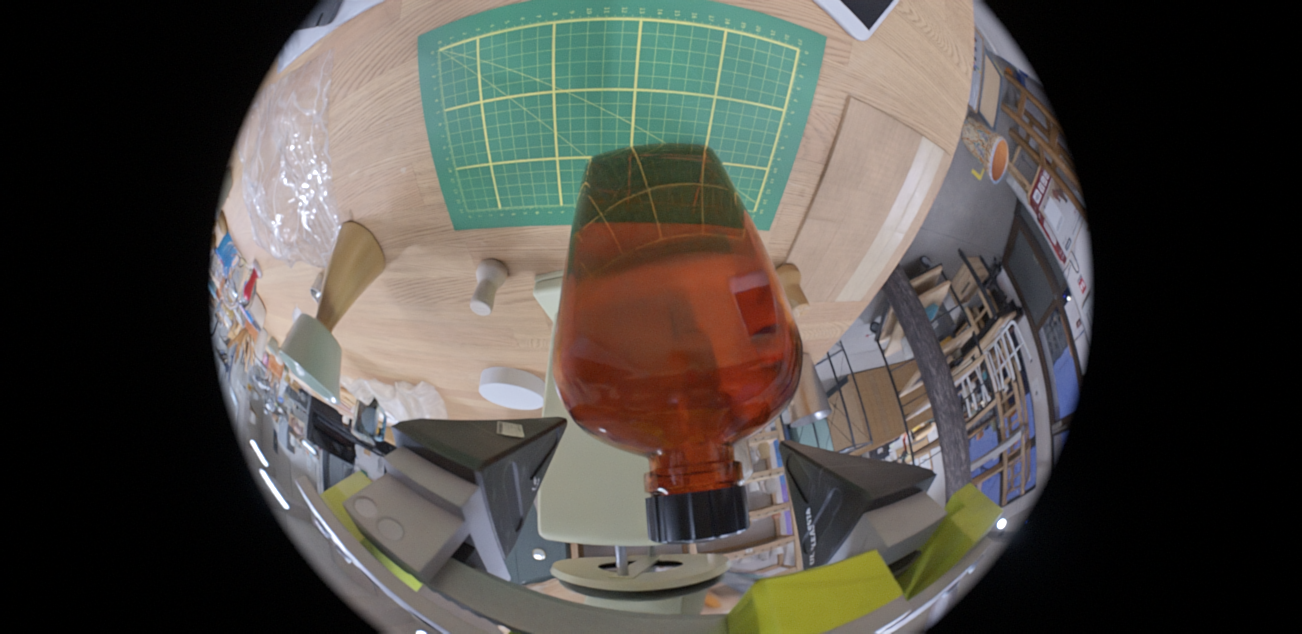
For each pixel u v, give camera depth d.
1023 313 1.058
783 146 0.199
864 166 0.205
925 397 2.552
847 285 0.326
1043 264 0.652
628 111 0.177
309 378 0.139
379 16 0.060
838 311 0.375
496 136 0.178
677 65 0.154
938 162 0.187
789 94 0.167
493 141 0.180
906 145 0.182
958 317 2.349
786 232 0.266
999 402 1.297
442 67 0.126
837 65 0.144
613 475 0.183
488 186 0.207
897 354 2.710
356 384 0.407
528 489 0.066
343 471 1.802
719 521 0.068
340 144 0.134
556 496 0.175
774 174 0.218
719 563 0.166
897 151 0.188
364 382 0.405
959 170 0.943
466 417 0.636
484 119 0.166
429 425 0.055
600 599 0.117
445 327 0.343
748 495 2.345
